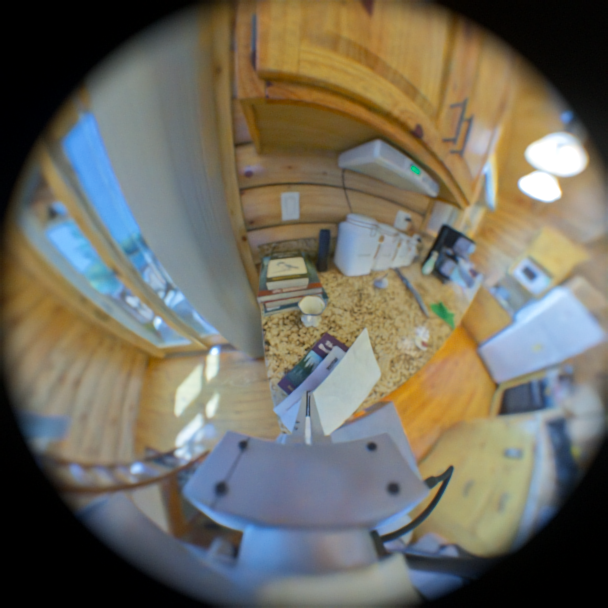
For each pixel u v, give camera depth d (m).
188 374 0.769
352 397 0.172
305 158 0.253
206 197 0.179
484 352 0.755
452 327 0.326
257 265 0.562
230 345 1.107
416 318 0.361
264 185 0.310
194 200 0.165
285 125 0.096
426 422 0.547
